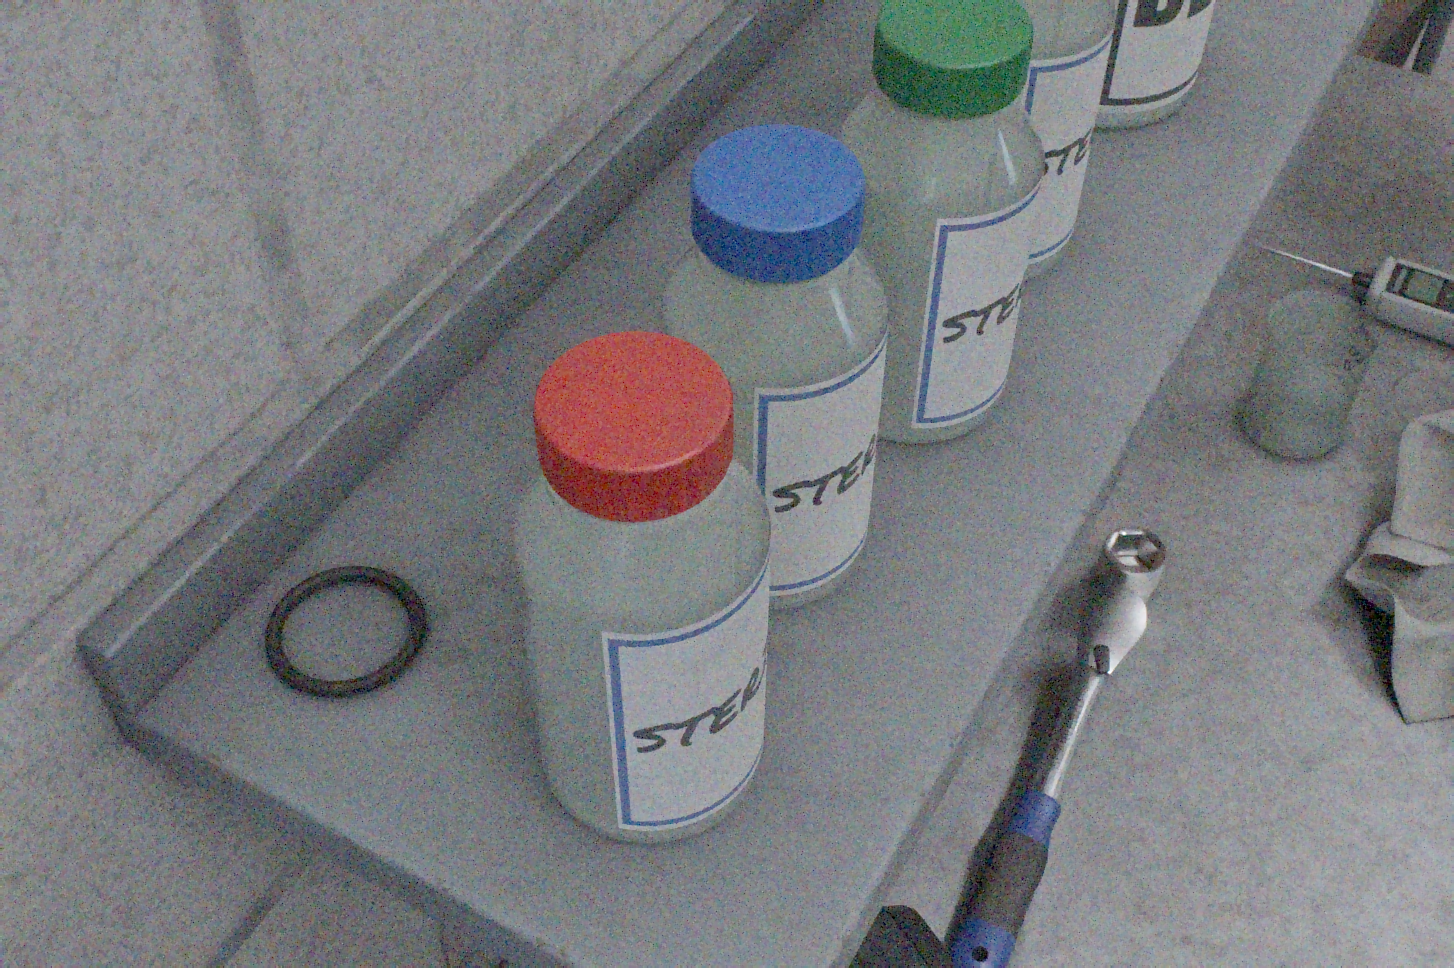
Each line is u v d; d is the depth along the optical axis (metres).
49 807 0.479
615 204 0.624
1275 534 1.126
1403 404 1.209
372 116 0.491
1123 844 0.968
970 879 0.953
